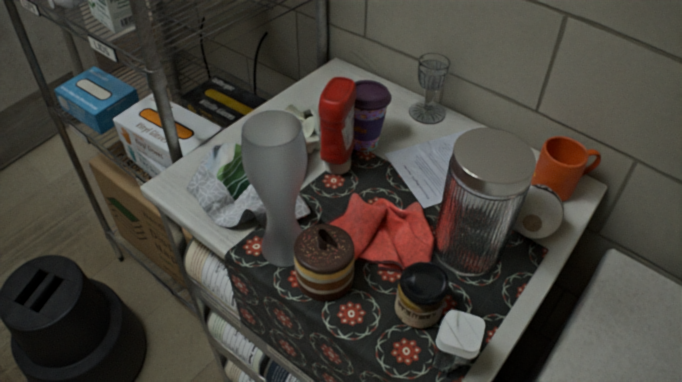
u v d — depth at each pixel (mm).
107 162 1527
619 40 762
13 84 2132
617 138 862
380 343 699
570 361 775
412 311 682
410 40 1040
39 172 2267
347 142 875
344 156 880
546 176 863
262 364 1148
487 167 646
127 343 1547
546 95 910
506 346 698
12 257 1927
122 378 1539
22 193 2172
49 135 2412
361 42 1129
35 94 2247
